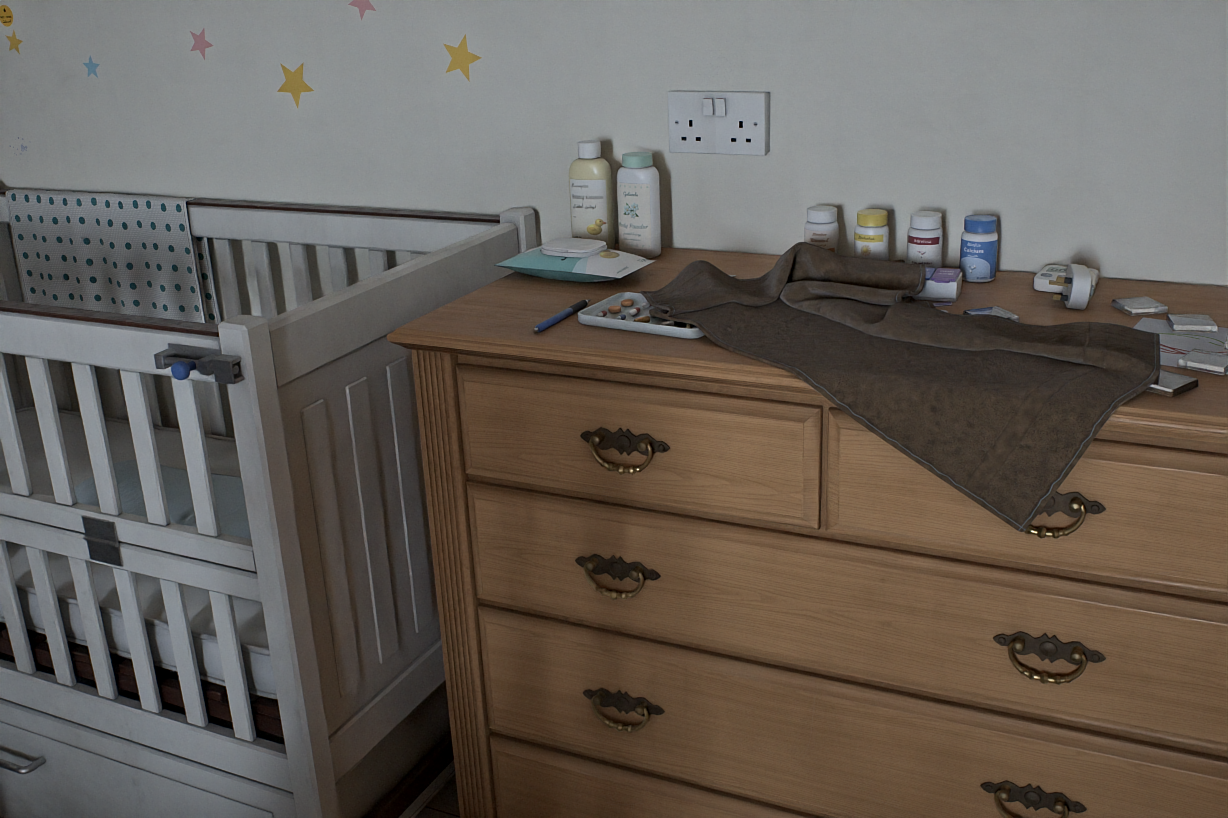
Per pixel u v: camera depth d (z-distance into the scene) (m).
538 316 1.541
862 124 1.698
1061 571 1.280
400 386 1.685
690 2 1.745
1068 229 1.626
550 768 1.668
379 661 1.719
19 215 2.409
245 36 2.101
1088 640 1.273
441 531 1.615
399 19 1.959
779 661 1.470
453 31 1.924
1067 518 1.240
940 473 1.249
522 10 1.862
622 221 1.803
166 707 2.251
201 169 2.243
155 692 1.701
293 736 1.571
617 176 1.789
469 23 1.908
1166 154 1.544
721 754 1.532
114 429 2.412
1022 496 1.221
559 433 1.476
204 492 1.514
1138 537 1.215
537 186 1.952
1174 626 1.228
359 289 1.574
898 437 1.256
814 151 1.740
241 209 2.165
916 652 1.366
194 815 1.742
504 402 1.496
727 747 1.525
